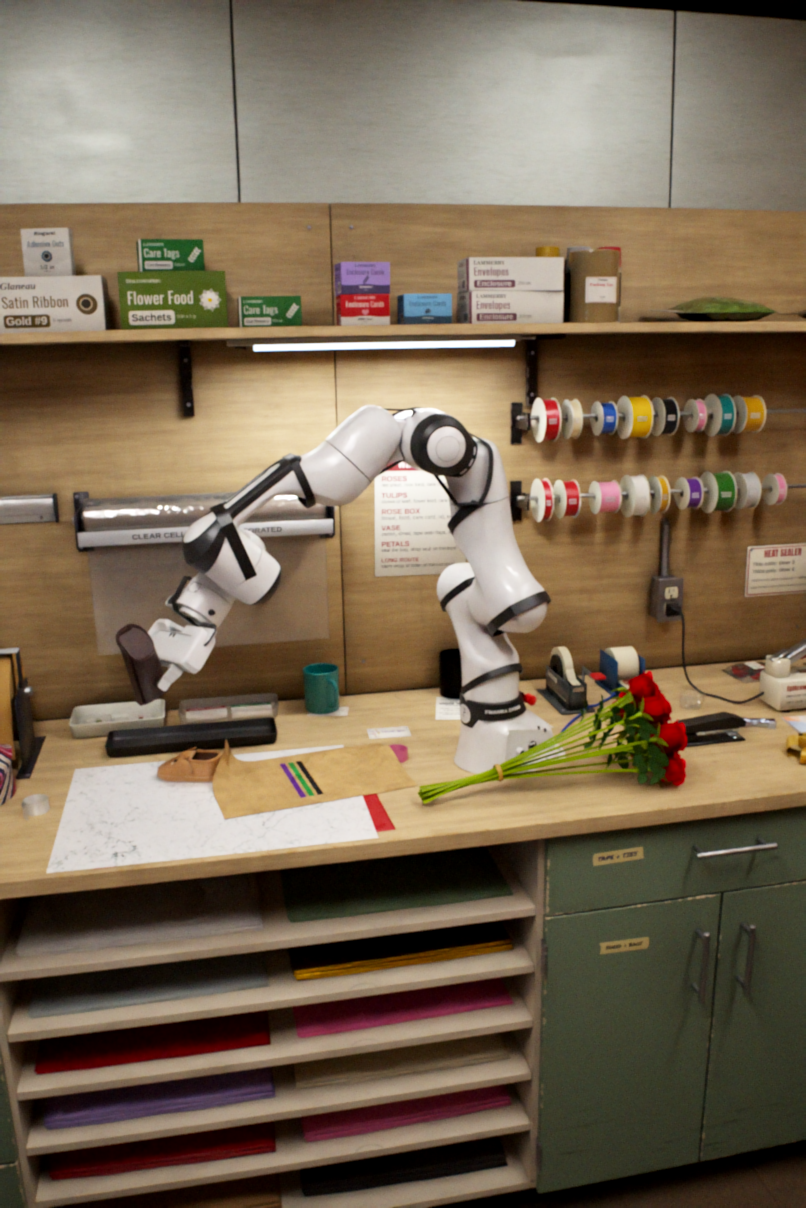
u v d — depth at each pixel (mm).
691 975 1873
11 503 2085
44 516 2120
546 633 2423
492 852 1993
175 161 2042
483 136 2153
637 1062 1898
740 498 2344
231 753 1944
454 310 2195
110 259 2029
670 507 2410
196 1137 1861
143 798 1823
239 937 1715
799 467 2455
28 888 1548
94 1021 1680
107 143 2008
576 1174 1936
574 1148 1919
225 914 1759
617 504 2267
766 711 2196
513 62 2128
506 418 2276
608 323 2025
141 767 1960
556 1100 1881
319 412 2189
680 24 2178
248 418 2161
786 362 2382
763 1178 2058
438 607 2352
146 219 2025
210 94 2025
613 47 2161
